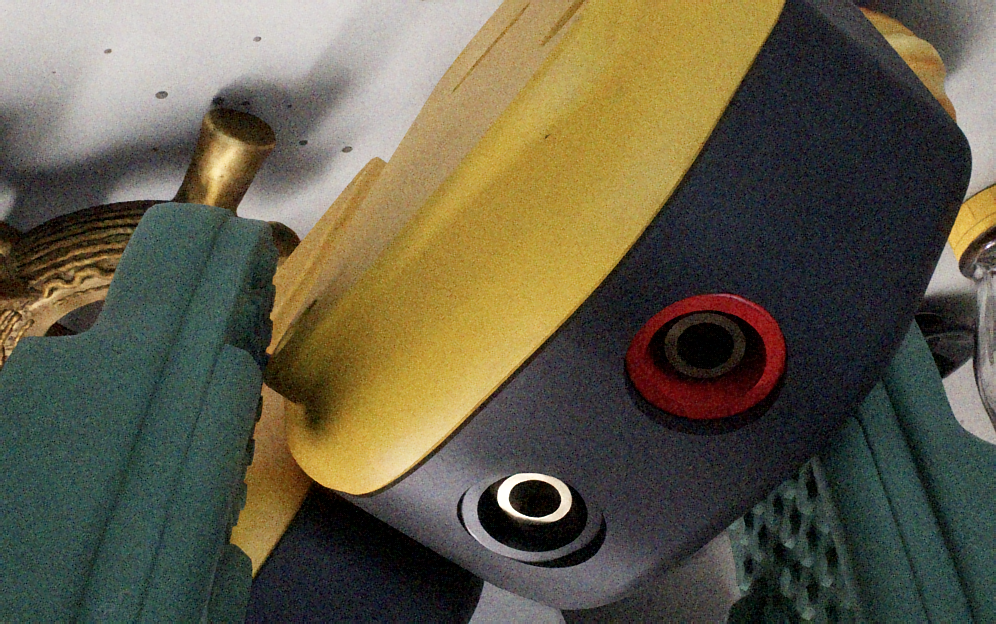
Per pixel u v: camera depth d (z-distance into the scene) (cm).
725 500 8.4
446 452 8.5
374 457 8.7
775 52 8.2
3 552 6.0
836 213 8.1
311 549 11.2
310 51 28.7
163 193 32.3
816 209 8.0
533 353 8.0
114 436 7.0
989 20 34.4
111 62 27.0
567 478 8.5
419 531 9.6
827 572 8.4
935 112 8.9
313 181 33.8
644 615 88.3
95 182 31.0
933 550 7.3
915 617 6.8
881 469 8.0
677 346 8.4
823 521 8.7
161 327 8.1
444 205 8.3
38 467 6.7
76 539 6.2
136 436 7.1
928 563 7.2
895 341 8.1
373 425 8.6
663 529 8.6
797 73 8.2
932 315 56.5
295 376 9.4
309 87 30.0
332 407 9.0
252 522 11.1
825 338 8.0
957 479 7.9
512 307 7.9
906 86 8.9
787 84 8.2
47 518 6.3
